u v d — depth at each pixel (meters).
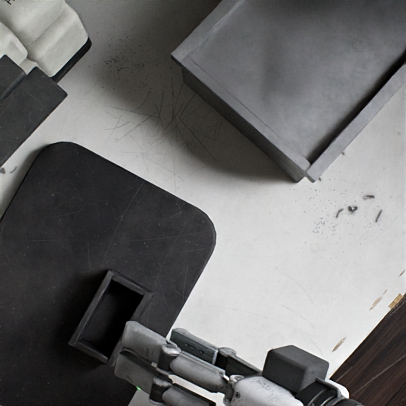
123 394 0.664
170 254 0.672
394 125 0.693
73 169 0.677
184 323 0.681
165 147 0.692
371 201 0.688
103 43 0.699
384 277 0.683
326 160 0.607
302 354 0.538
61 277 0.671
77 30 0.623
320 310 0.682
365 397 1.395
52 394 0.664
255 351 0.679
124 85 0.696
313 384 0.520
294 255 0.685
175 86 0.696
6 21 0.550
